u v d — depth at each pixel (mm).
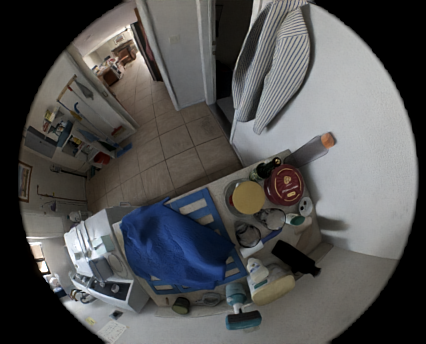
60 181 700
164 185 1434
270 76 302
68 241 358
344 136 221
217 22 583
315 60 147
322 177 401
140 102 1789
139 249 440
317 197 466
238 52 1297
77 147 834
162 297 379
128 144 1549
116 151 1550
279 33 119
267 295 276
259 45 204
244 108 555
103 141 1229
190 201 502
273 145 706
